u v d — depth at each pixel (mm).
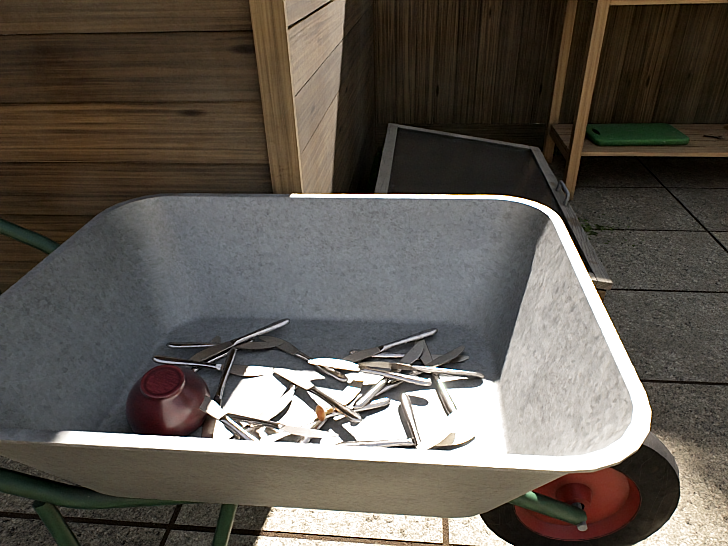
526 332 838
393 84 2776
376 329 1009
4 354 712
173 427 778
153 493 687
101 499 727
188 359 921
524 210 948
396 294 1019
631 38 2571
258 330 985
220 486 636
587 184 2499
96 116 1040
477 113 2820
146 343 967
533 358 785
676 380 1390
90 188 1121
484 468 480
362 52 2144
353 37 1846
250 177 1076
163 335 1010
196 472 597
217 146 1046
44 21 954
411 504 635
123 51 971
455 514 657
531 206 940
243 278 1044
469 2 2553
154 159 1072
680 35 2543
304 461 537
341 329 1013
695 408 1305
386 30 2649
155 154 1066
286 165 1039
